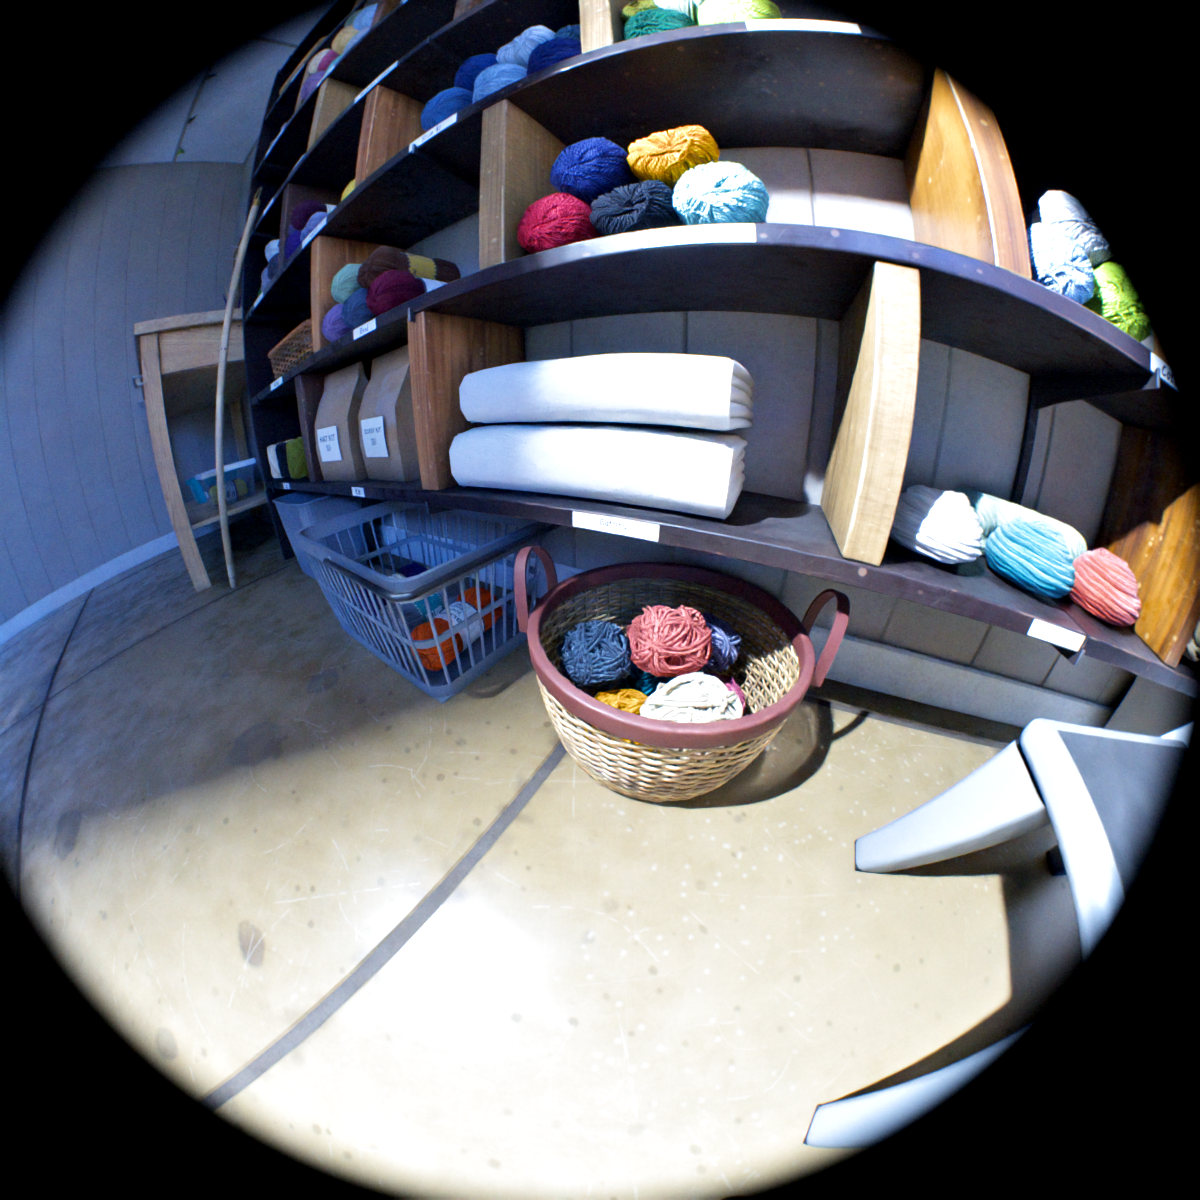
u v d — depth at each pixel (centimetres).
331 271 45.9
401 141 29.8
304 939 19.1
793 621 38.6
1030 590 18.6
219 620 69.6
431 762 41.5
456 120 20.8
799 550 28.1
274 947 17.2
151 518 118.9
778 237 17.5
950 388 27.2
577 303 40.2
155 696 43.0
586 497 39.9
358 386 58.9
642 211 21.4
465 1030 15.0
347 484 62.4
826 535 31.8
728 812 34.3
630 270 28.0
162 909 14.3
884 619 44.4
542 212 24.8
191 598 80.3
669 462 32.4
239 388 114.9
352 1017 13.8
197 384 81.1
